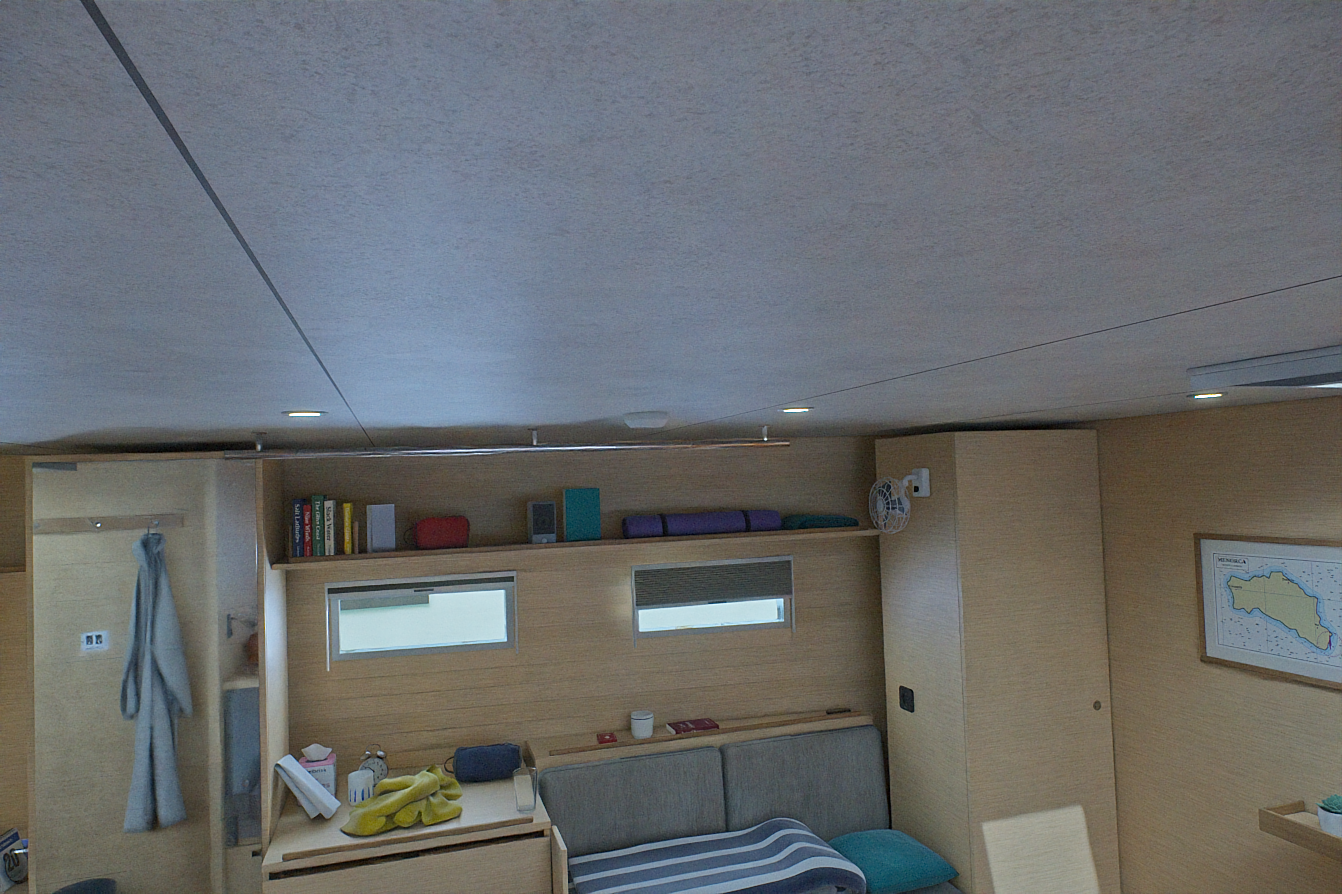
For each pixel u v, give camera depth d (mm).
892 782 3236
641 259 632
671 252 615
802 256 639
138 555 2401
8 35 301
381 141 403
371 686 3077
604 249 601
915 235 593
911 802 3117
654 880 2645
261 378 1200
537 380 1331
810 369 1312
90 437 2183
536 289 716
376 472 3114
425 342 954
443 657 3140
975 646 2815
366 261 611
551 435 2789
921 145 431
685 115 386
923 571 3011
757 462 3432
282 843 2459
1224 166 477
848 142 424
